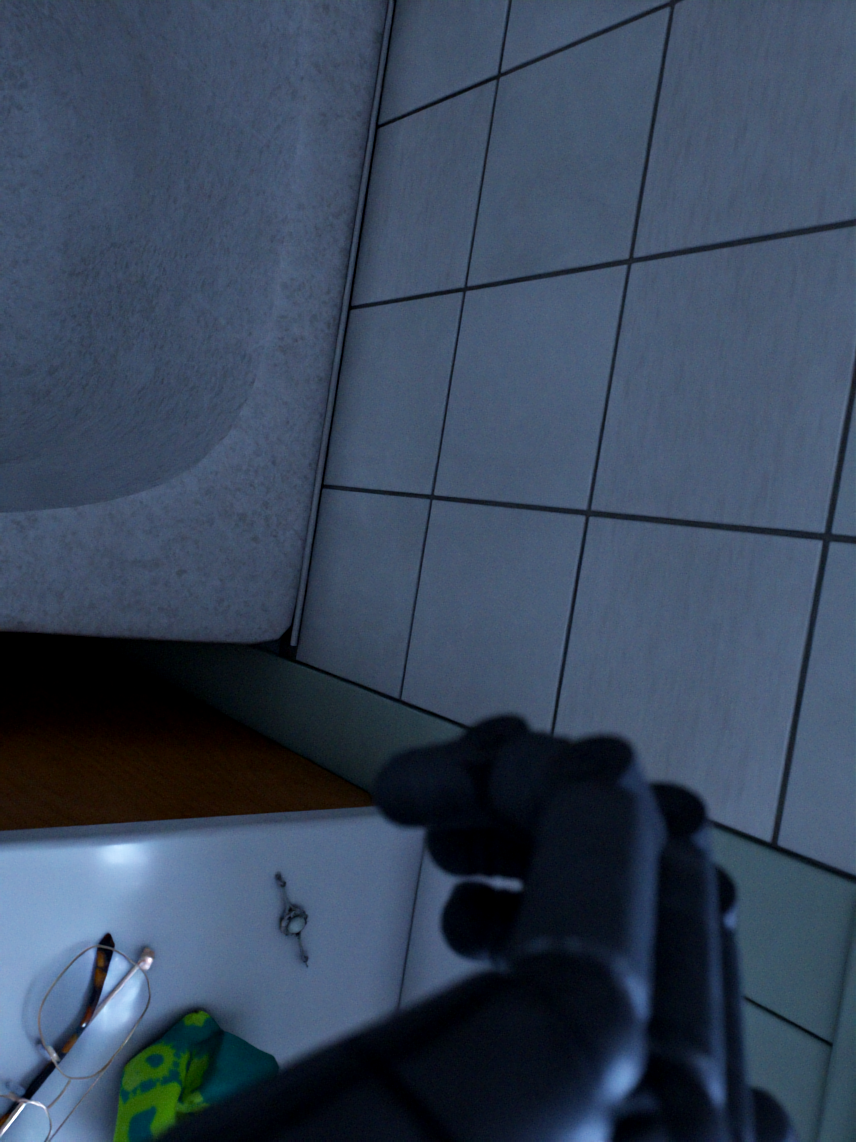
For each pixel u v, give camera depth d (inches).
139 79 36.62
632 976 3.31
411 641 27.42
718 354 20.26
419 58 30.03
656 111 22.36
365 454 30.21
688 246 21.18
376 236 30.98
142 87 36.64
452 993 3.16
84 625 27.82
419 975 23.81
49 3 36.68
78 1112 19.46
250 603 31.05
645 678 20.88
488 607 25.03
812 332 18.62
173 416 32.75
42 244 40.00
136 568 28.56
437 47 29.33
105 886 19.19
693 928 4.06
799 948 17.46
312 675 31.07
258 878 21.38
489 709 24.62
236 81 32.63
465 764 4.69
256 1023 21.84
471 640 25.42
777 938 17.80
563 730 22.58
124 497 28.30
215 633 30.42
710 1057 3.56
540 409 24.28
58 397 38.82
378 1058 2.96
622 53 23.31
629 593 21.46
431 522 27.25
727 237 20.39
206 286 33.40
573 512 23.13
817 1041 17.06
